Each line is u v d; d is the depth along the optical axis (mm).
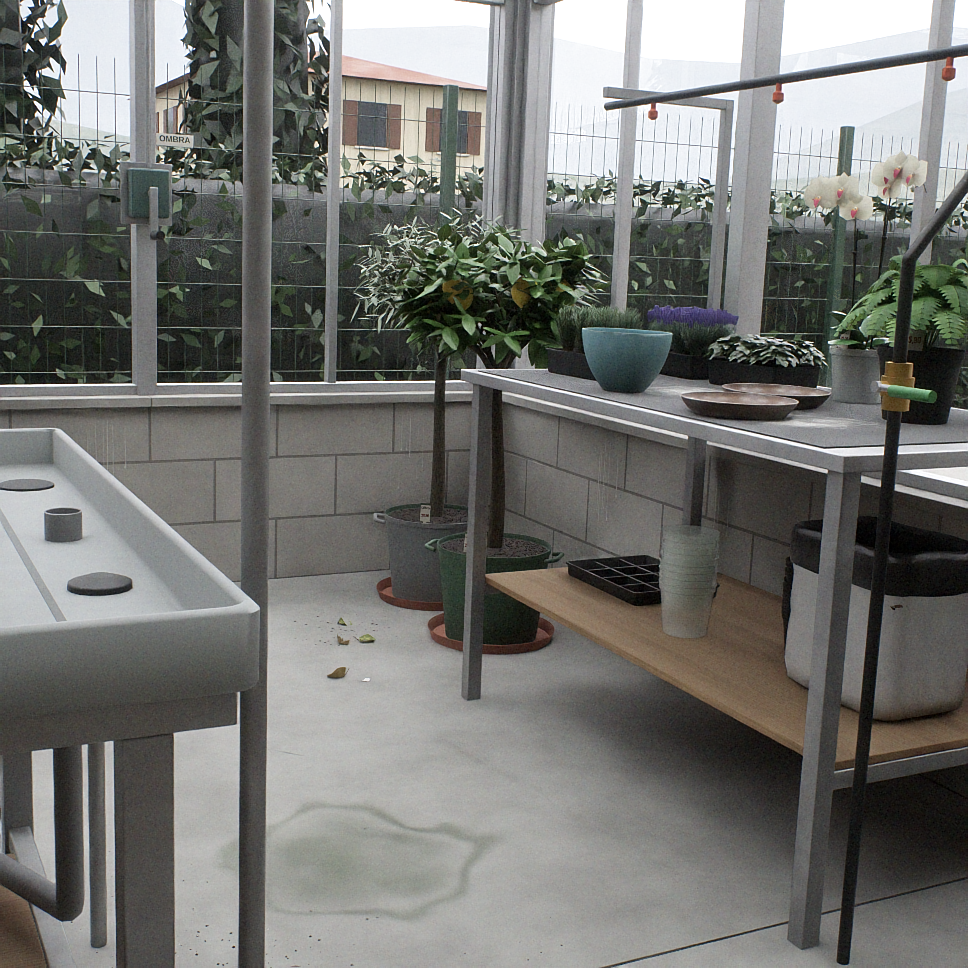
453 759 2739
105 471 1512
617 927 2077
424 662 3377
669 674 2396
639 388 2579
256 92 1059
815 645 1969
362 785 2588
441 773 2663
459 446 4383
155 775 998
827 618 1942
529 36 4205
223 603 1029
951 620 2176
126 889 1004
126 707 977
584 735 2906
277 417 4077
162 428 3920
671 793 2608
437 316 3397
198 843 2310
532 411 4232
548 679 3281
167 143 3806
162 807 1005
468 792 2574
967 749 2131
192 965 1919
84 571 1270
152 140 3790
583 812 2502
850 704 2224
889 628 2138
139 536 1316
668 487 3550
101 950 1950
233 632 964
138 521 1317
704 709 3106
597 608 2827
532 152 4281
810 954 2018
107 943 1970
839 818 2521
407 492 4326
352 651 3446
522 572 3122
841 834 2450
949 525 2649
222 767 2649
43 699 909
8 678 896
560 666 3389
